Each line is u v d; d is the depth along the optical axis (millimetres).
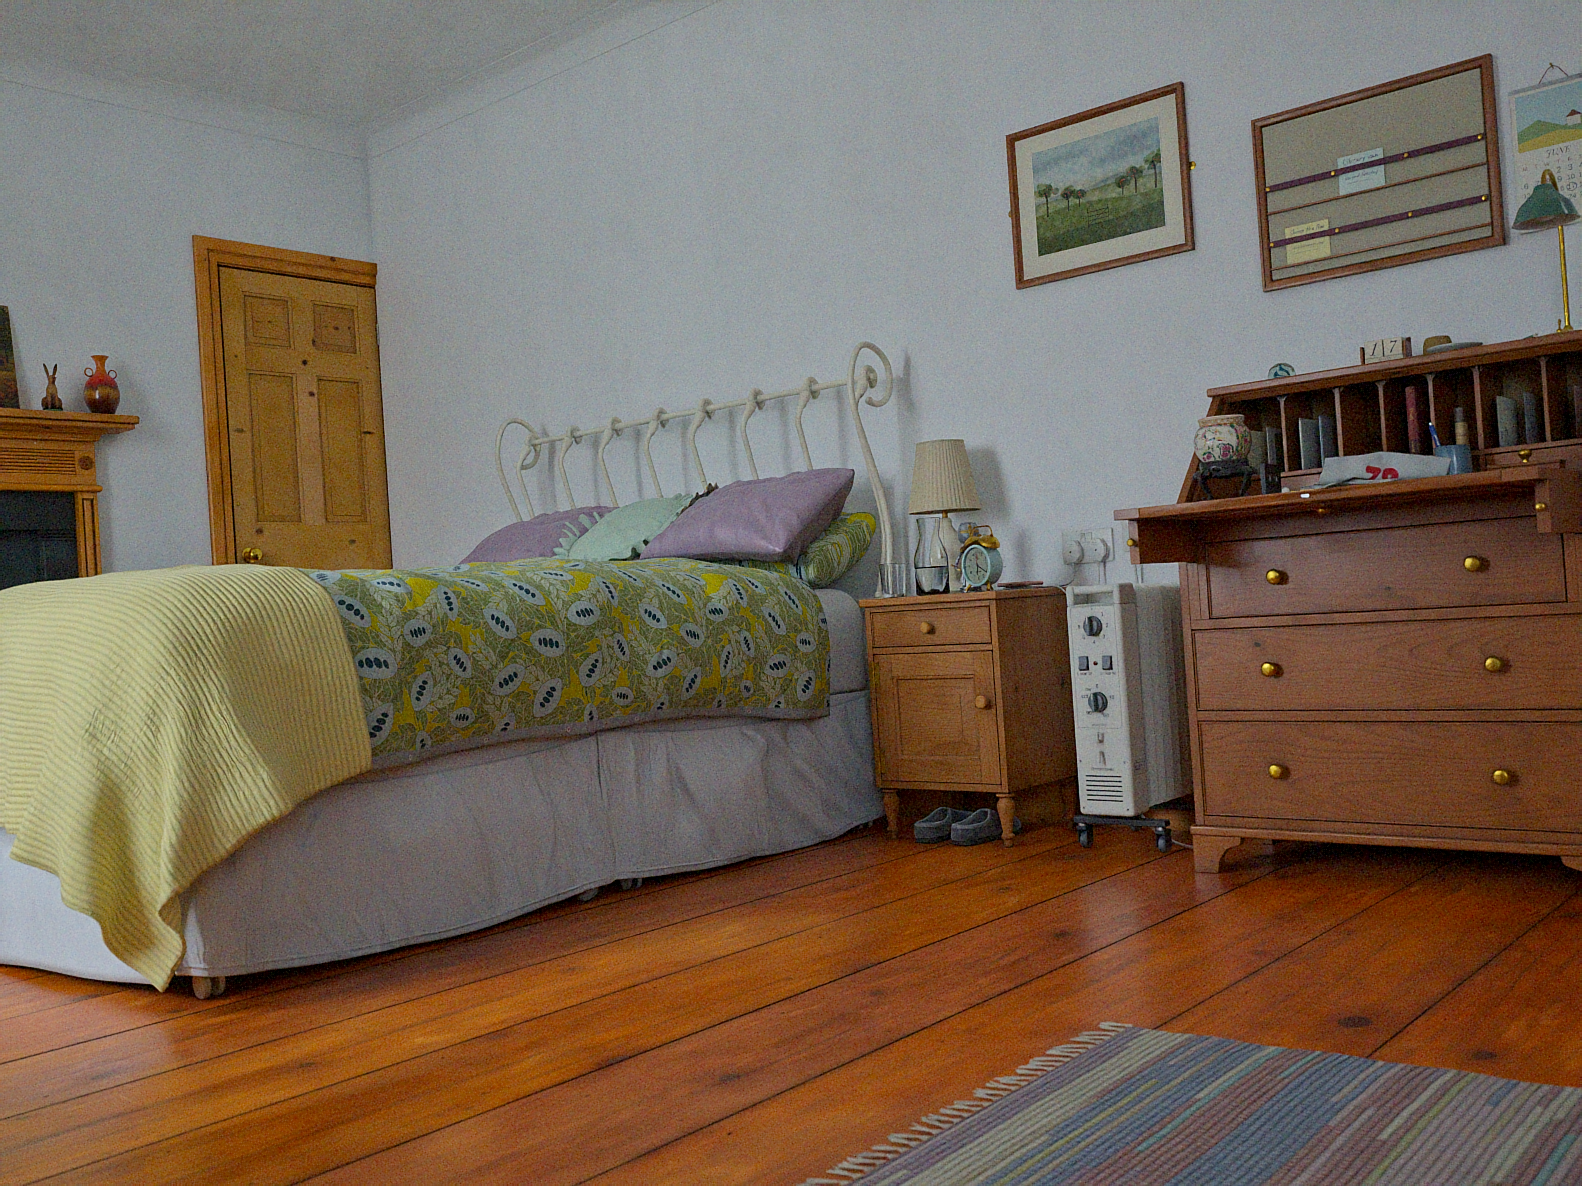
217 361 5250
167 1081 2040
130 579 2602
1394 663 2765
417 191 5576
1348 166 3236
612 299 4871
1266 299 3391
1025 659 3544
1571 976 2101
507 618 2952
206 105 5259
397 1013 2325
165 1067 2108
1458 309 3114
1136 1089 1733
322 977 2604
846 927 2731
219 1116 1873
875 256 4138
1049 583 3800
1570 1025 1881
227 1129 1821
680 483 4688
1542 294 3005
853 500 4221
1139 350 3608
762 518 3833
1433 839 2716
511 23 4786
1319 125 3282
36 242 4805
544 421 5126
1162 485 3580
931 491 3766
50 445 4753
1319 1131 1567
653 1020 2186
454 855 2836
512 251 5210
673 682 3241
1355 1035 1899
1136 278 3607
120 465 4973
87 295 4921
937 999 2200
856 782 3812
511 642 2936
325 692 2592
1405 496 2619
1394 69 3184
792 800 3616
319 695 2585
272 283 5445
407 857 2758
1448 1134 1535
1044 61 3757
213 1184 1637
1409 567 2741
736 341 4505
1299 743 2892
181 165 5201
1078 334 3719
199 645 2446
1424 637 2727
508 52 5026
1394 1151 1499
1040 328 3792
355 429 5682
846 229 4204
